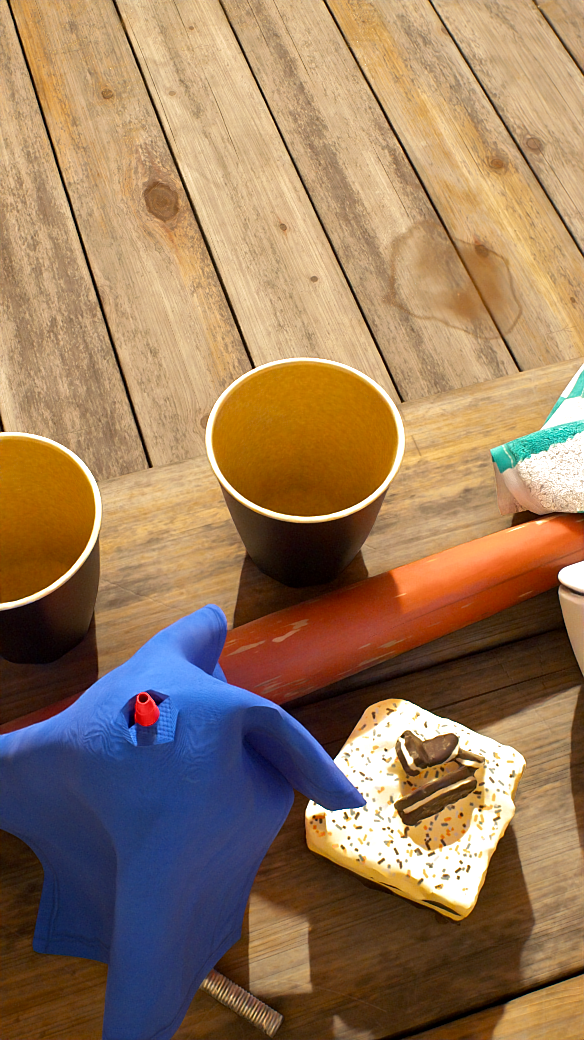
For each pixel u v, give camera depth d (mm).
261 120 2051
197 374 1765
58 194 1955
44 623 515
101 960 493
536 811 537
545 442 578
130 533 610
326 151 2013
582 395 629
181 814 378
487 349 1794
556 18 2204
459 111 2068
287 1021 490
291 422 580
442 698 565
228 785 386
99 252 1889
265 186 1968
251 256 1887
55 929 507
